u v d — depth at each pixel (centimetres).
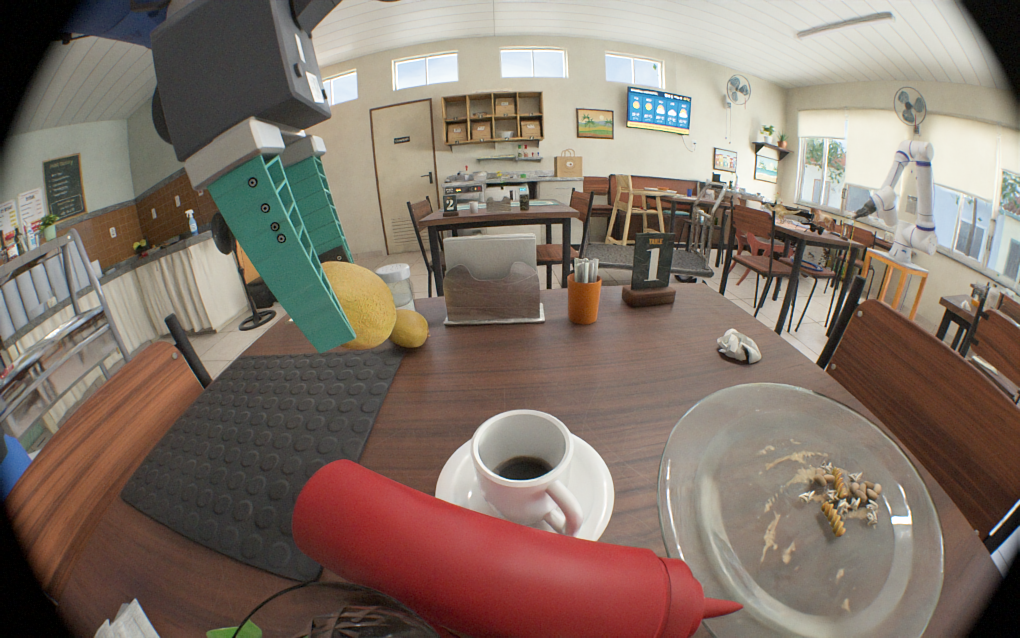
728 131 342.4
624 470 19.9
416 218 164.5
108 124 99.7
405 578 8.4
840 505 11.8
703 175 375.2
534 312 40.6
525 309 40.4
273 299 260.8
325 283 11.5
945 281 125.8
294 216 9.7
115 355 142.0
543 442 18.8
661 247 42.1
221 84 5.5
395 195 371.1
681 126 334.9
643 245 41.5
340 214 374.3
